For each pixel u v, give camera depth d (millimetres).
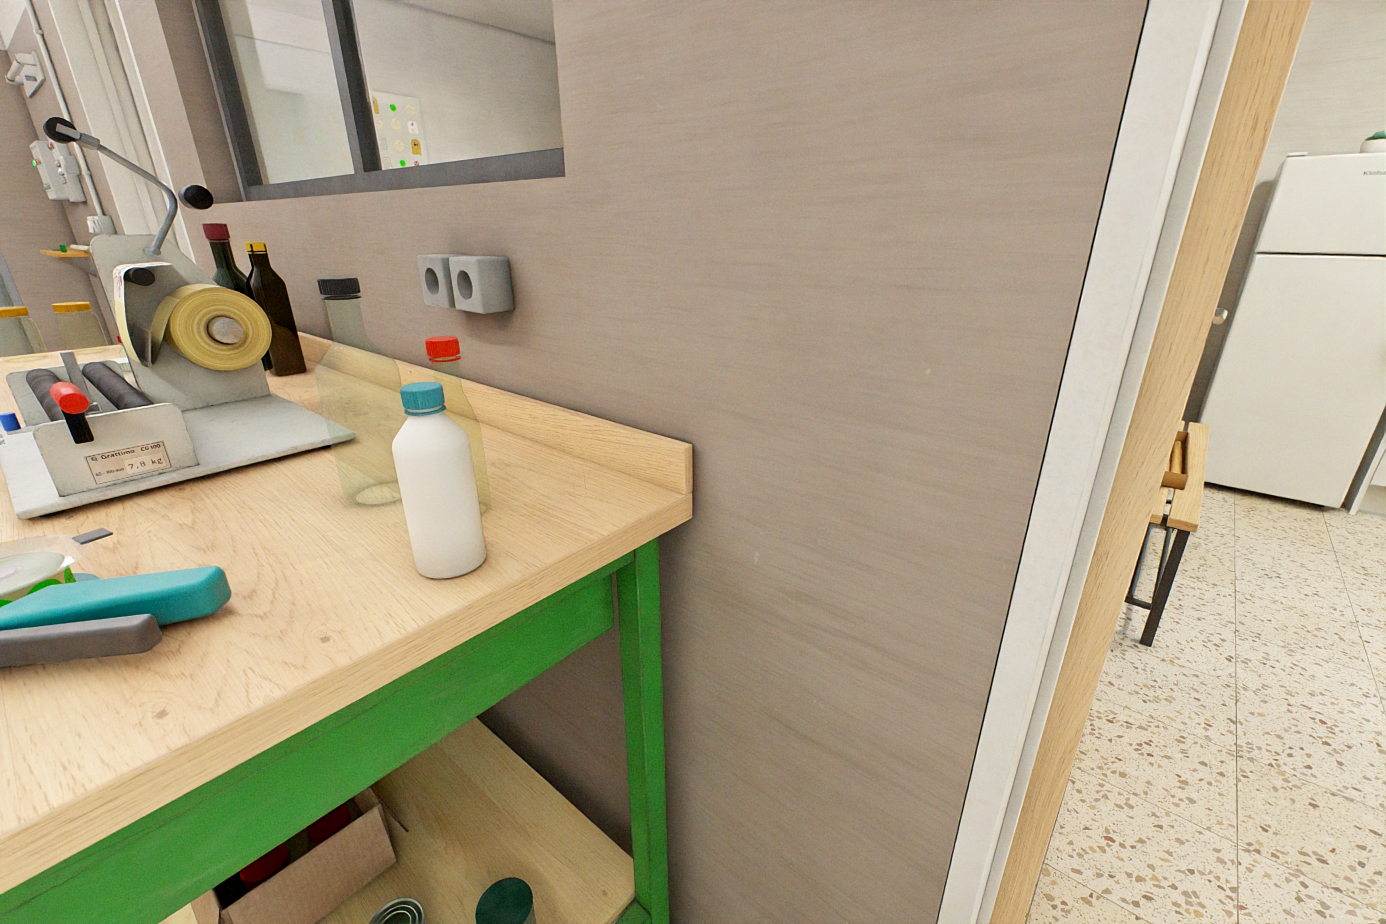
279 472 769
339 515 655
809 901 800
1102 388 421
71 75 2243
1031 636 504
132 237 872
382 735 548
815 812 742
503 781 1158
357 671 441
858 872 723
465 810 1101
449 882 980
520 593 544
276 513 660
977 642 537
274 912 869
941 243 462
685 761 896
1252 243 2999
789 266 551
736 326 608
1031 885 751
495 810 1101
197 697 403
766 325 585
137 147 2384
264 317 943
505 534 614
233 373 1002
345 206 1095
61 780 342
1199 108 405
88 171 2524
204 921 874
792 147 516
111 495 676
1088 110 383
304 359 1418
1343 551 2335
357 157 1182
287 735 413
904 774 634
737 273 589
